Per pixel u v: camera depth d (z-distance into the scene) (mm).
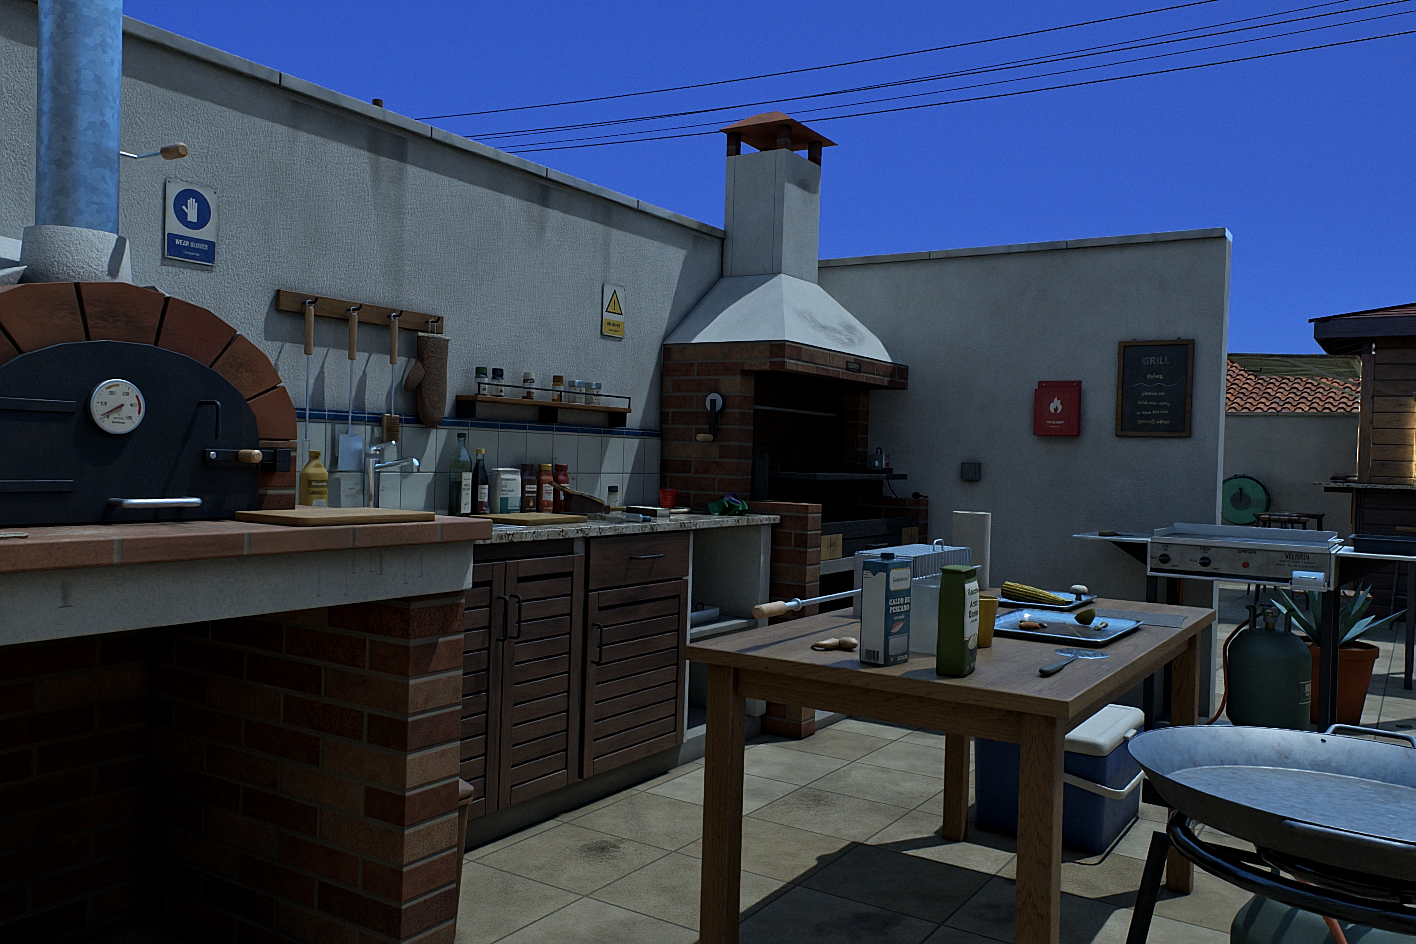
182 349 1863
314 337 3357
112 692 2469
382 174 3554
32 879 2344
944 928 2727
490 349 3986
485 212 3944
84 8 1800
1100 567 5156
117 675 2477
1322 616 4236
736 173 5220
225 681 2382
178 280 2991
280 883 2275
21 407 1637
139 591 1617
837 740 4496
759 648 2191
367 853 2135
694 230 5065
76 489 1710
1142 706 5053
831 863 3134
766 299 4904
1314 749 1518
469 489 3737
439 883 2161
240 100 3129
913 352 5664
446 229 3791
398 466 3386
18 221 2655
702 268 5130
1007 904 2889
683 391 4807
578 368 4402
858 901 2873
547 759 3374
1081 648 2319
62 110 1792
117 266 1833
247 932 2331
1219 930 2780
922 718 2000
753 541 4482
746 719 4447
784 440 5614
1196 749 1503
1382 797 1394
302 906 2237
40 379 1662
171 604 1659
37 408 1655
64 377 1690
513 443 4070
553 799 3461
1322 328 8821
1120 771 3431
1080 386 5206
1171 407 4988
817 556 4552
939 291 5592
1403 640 7793
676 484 4823
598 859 3108
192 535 1640
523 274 4119
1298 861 1249
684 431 4802
